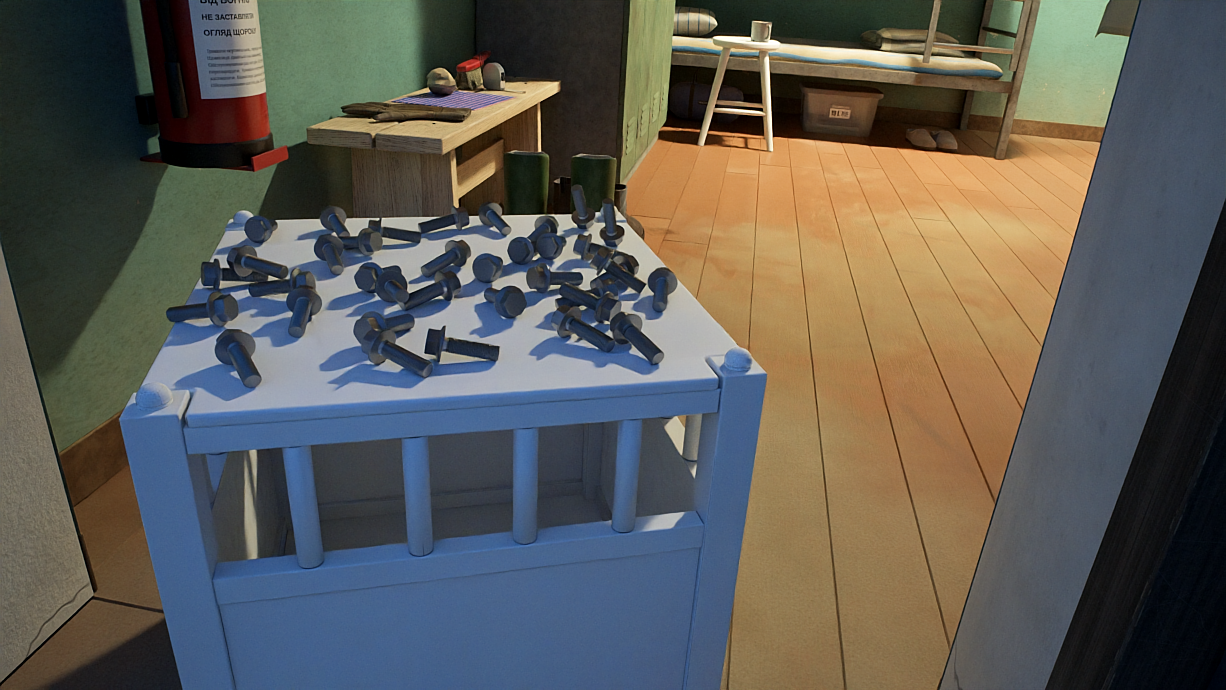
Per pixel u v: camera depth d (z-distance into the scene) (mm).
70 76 1016
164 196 1219
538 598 641
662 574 664
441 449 1029
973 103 4544
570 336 644
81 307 1084
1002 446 1404
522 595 636
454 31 2300
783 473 1290
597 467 1077
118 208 1129
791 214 2700
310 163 1625
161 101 1089
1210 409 410
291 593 578
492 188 2368
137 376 1208
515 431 576
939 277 2206
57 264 1035
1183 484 426
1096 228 580
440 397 544
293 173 1568
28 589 859
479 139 2316
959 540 1157
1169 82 497
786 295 2011
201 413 507
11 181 951
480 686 664
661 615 682
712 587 677
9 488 821
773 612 1006
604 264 723
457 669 650
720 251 2296
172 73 1040
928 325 1888
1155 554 444
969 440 1419
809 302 1976
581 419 579
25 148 964
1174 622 451
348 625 606
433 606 618
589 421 581
